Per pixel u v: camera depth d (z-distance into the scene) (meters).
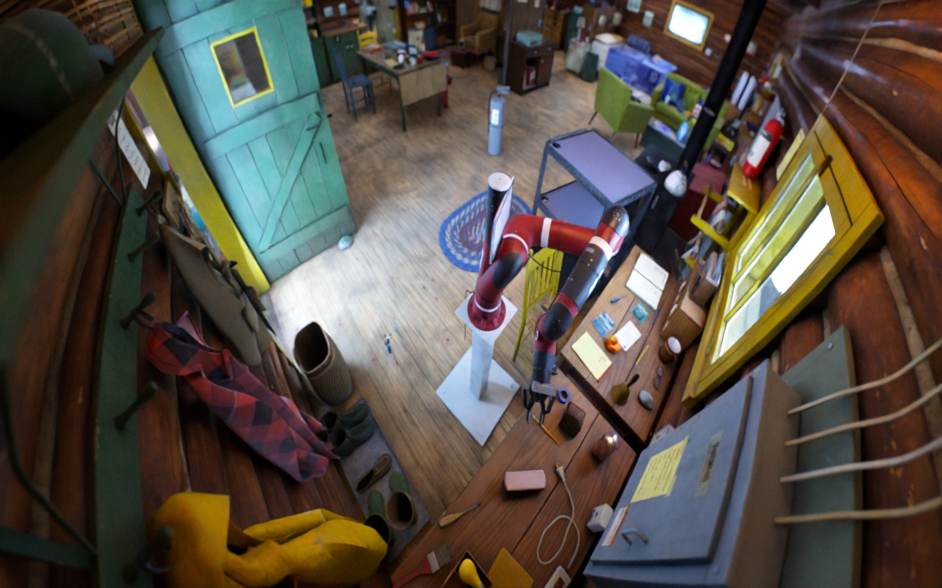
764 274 0.789
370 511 1.539
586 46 5.645
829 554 0.192
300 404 1.581
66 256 0.286
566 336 1.787
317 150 2.149
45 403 0.205
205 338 0.825
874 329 0.284
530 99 5.039
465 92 5.051
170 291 0.701
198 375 0.499
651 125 4.147
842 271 0.410
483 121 4.382
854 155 0.497
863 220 0.358
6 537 0.091
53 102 0.153
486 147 3.917
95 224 0.426
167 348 0.440
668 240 3.067
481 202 3.202
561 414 1.157
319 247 2.638
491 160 3.729
